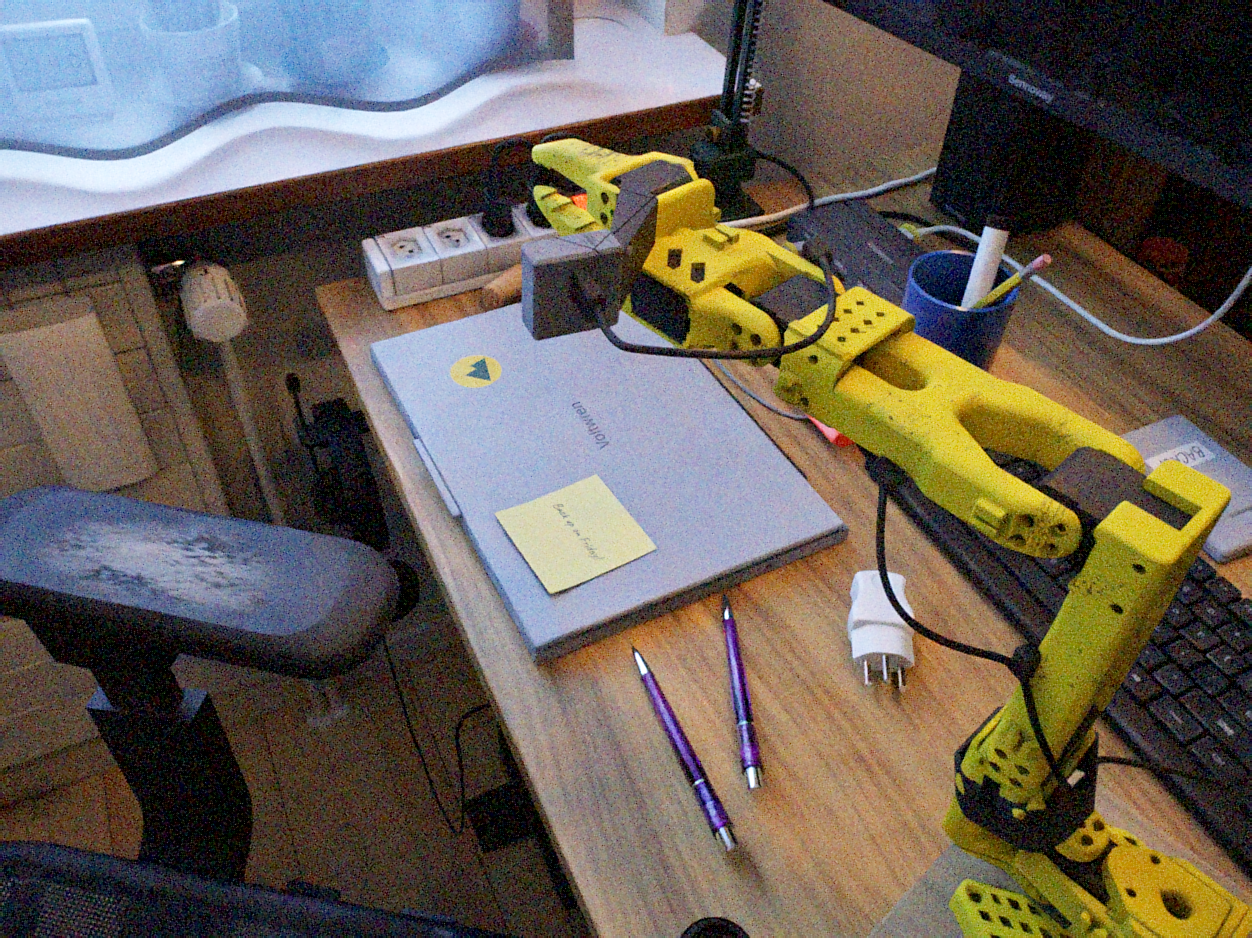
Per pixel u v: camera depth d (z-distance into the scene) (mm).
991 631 632
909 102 1237
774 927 502
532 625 605
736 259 439
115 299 892
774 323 416
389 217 1039
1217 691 580
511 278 854
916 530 691
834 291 415
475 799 1308
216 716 699
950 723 586
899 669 594
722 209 970
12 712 1143
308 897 683
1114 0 628
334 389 1144
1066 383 806
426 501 702
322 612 533
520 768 579
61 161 836
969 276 762
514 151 892
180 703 675
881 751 572
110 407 913
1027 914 476
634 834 535
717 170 935
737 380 795
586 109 920
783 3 1076
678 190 451
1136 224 1267
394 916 675
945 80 1240
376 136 876
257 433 1071
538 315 393
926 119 1267
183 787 725
